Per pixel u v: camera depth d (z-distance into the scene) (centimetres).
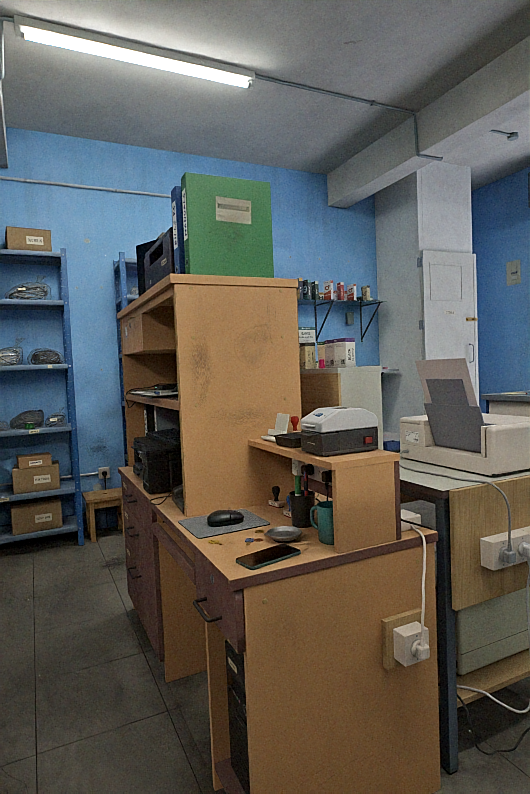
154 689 181.6
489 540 133.8
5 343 344.9
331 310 456.8
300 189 439.7
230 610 110.3
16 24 237.6
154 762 147.5
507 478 142.0
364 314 472.6
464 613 147.9
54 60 272.5
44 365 326.8
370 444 129.5
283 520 146.3
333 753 119.0
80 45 251.0
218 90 308.3
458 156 423.0
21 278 348.0
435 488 134.1
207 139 372.8
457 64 291.7
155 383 245.5
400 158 363.2
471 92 303.7
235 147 388.2
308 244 444.7
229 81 285.4
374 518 122.5
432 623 131.3
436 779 133.5
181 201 166.0
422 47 274.6
